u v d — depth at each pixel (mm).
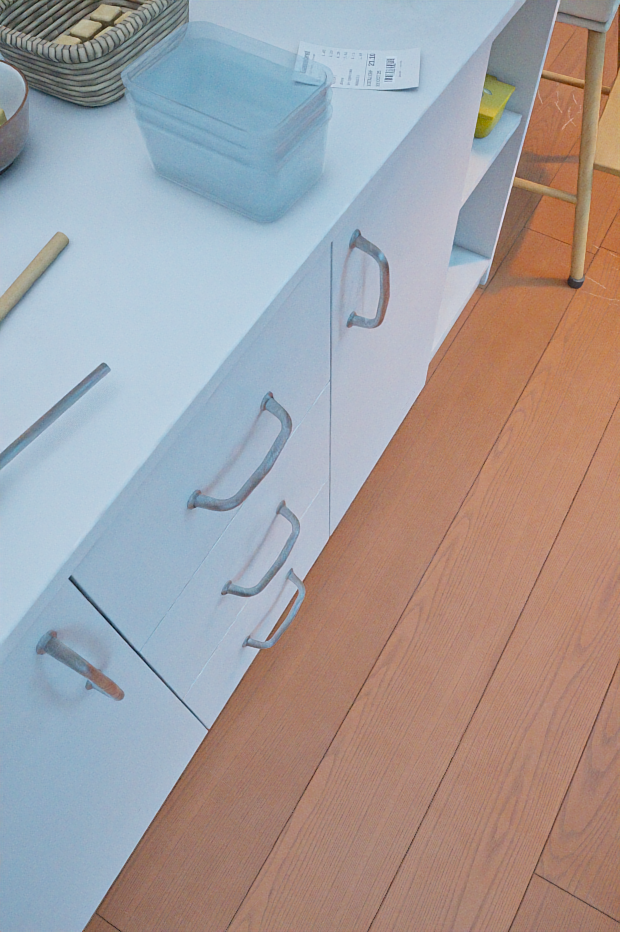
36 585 491
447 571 1377
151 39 727
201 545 760
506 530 1415
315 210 661
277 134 714
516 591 1355
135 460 537
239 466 755
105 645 655
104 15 768
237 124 723
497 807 1177
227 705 1264
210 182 681
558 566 1378
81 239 648
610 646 1302
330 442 1040
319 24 808
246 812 1180
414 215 901
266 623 1195
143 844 1158
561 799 1181
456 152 939
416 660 1297
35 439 547
